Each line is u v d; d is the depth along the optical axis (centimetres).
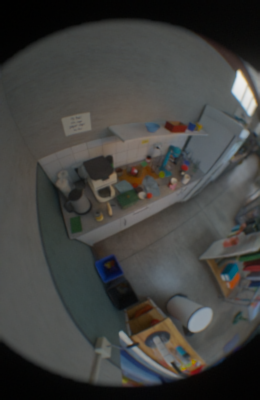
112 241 170.1
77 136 73.6
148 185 114.5
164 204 161.2
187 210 207.1
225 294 102.7
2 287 11.2
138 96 63.8
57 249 56.7
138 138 69.8
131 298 106.1
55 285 35.3
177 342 43.8
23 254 27.4
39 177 69.7
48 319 17.6
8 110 26.2
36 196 56.4
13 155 37.3
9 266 18.1
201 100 80.0
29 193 48.6
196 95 72.7
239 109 99.9
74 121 62.1
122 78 46.6
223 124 79.6
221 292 121.2
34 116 43.0
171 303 114.2
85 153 90.2
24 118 39.5
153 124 77.1
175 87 61.7
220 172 214.7
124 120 79.9
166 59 33.8
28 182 50.4
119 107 67.6
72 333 20.2
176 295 127.7
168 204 177.2
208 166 128.5
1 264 15.4
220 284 114.6
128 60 33.6
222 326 72.7
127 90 56.6
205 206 215.3
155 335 51.7
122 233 177.8
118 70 40.0
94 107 60.0
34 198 53.0
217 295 119.5
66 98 45.2
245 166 363.4
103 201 99.7
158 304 122.1
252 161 443.5
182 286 136.1
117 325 60.2
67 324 22.8
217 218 201.6
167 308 114.9
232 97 74.3
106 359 15.0
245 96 70.5
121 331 52.6
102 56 26.7
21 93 24.3
